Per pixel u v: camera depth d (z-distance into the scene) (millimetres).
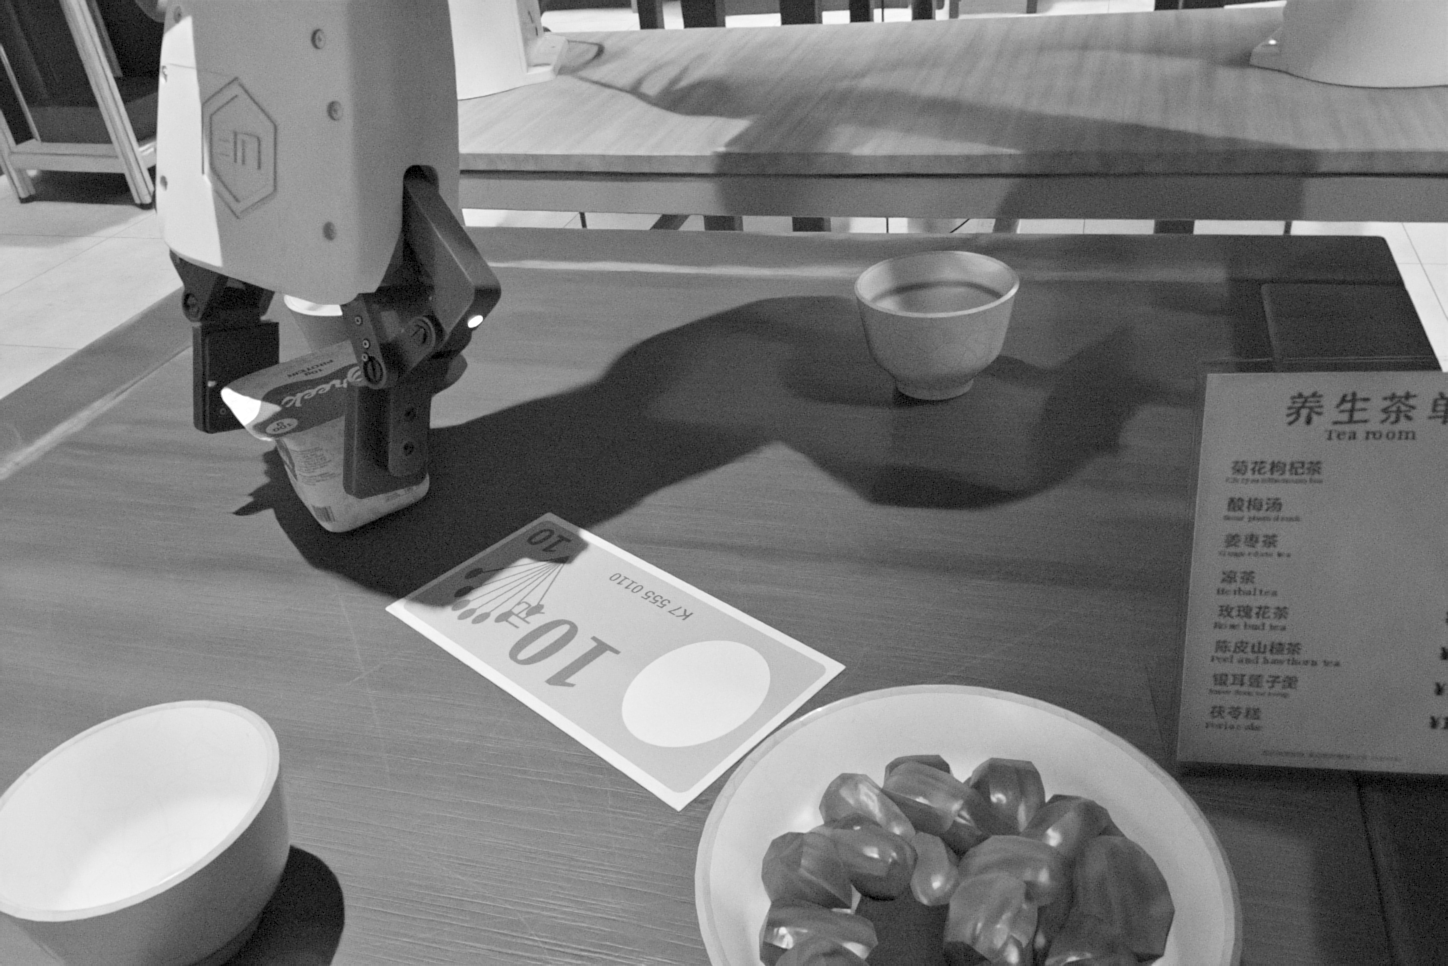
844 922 253
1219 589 284
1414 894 268
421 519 439
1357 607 280
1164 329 511
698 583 389
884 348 462
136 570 428
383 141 355
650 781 316
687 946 274
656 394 506
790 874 258
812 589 381
